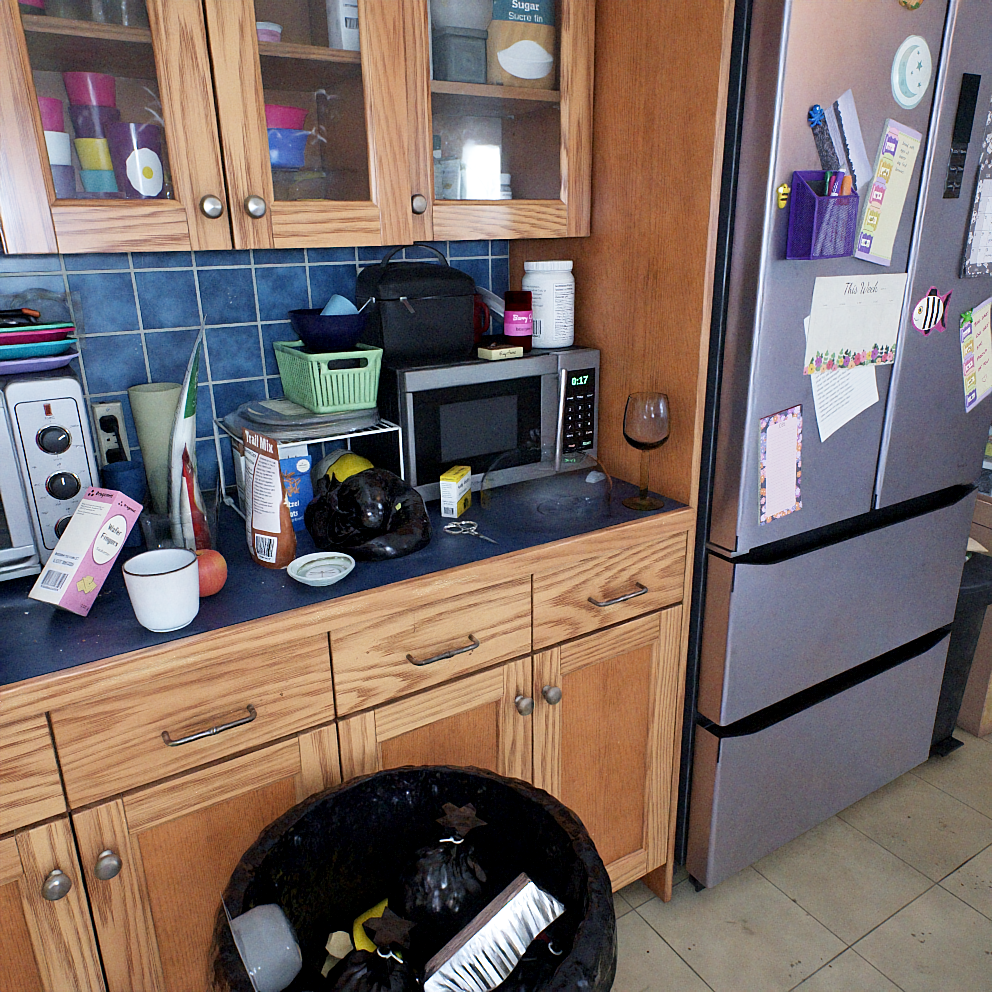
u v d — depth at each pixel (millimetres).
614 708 1503
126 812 1033
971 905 1739
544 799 1102
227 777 1097
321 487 1221
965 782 2110
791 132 1225
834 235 1281
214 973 880
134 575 985
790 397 1392
